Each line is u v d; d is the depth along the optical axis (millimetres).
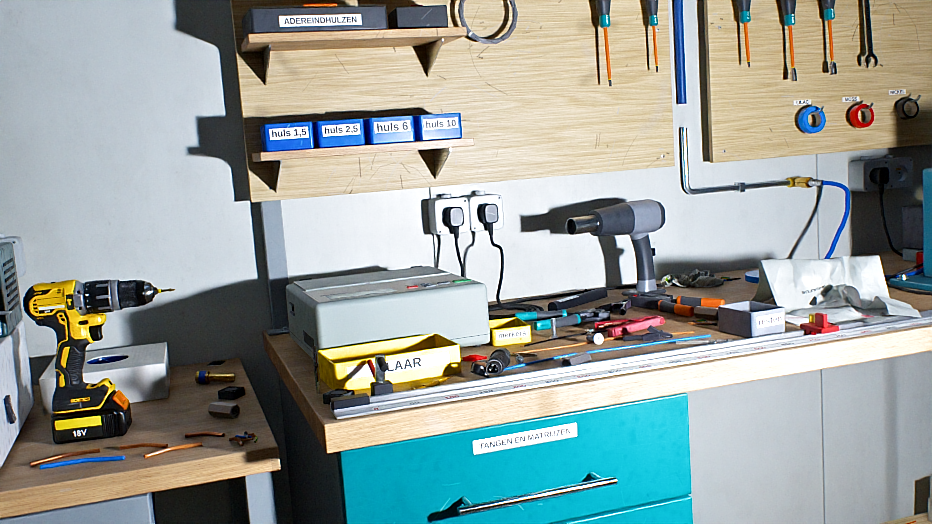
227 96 1844
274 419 1938
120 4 1766
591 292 1973
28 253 1759
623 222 1918
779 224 2282
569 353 1508
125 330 1828
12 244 1543
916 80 2302
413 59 1899
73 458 1306
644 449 1395
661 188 2169
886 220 2383
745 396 2302
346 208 1941
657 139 2093
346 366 1361
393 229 1977
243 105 1803
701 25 2159
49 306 1359
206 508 1913
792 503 2380
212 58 1828
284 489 1960
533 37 1975
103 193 1790
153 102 1802
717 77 2125
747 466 2325
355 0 1850
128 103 1788
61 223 1772
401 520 1284
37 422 1510
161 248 1834
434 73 1916
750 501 2338
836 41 2216
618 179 2132
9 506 1193
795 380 2344
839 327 1516
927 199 1857
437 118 1784
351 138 1736
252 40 1651
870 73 2256
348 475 1254
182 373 1789
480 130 1959
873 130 2276
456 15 1918
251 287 1896
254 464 1287
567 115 2018
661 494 1412
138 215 1814
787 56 2178
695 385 1381
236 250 1879
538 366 1436
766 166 2253
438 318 1557
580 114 2027
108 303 1381
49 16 1730
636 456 1391
